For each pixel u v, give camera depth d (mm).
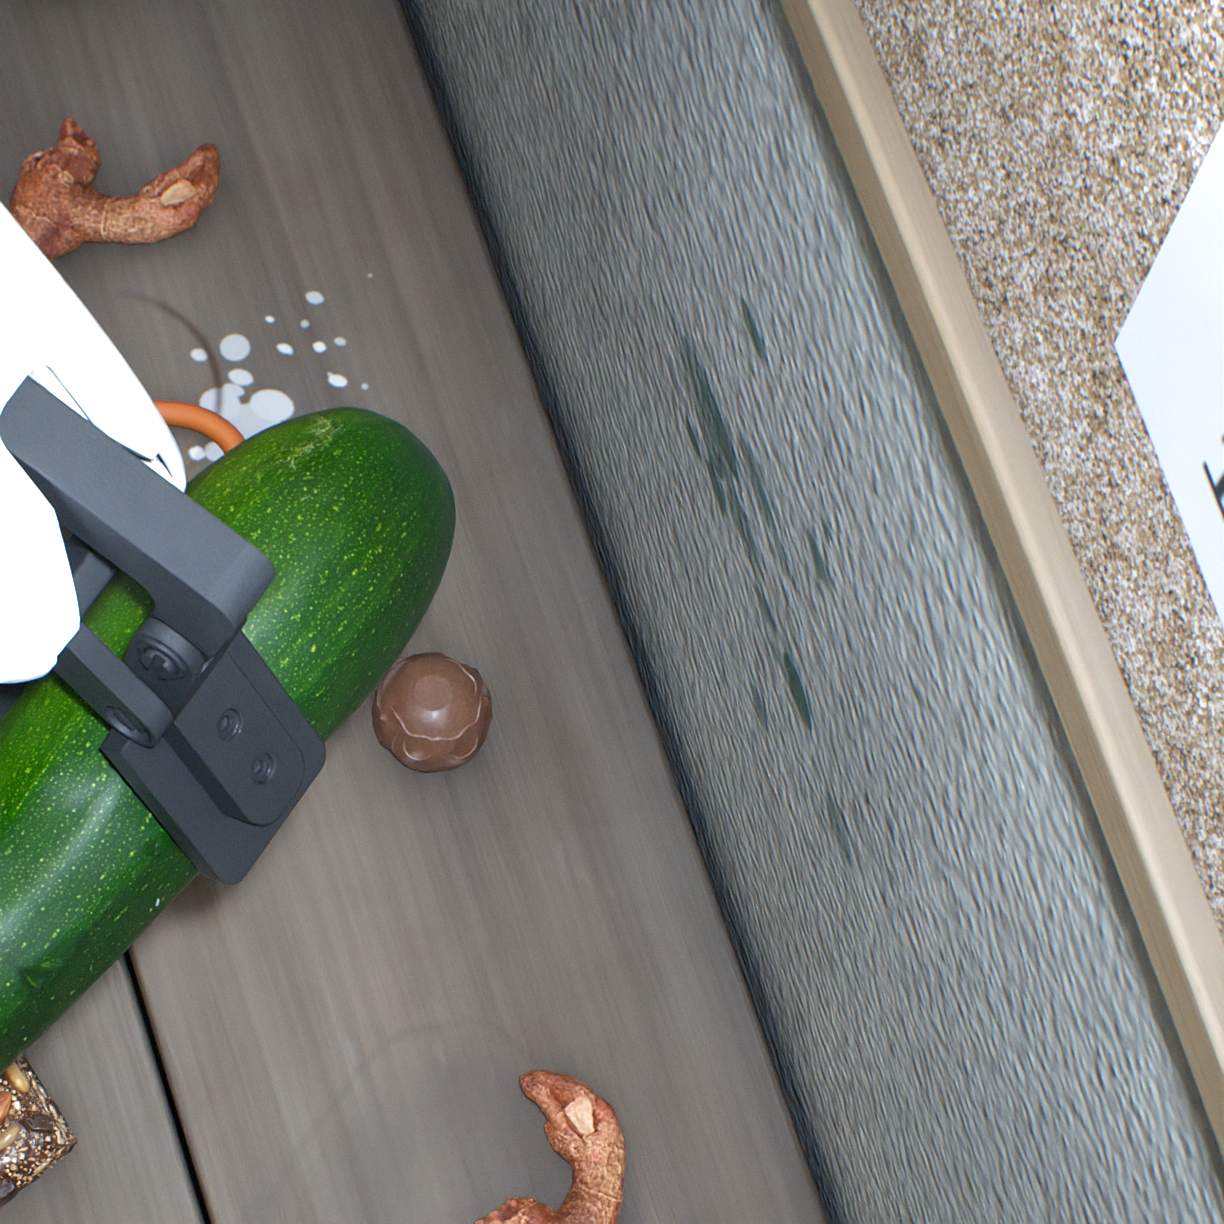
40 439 553
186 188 1000
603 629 977
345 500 646
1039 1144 689
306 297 1004
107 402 560
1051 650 516
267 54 1024
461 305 1003
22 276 544
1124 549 487
